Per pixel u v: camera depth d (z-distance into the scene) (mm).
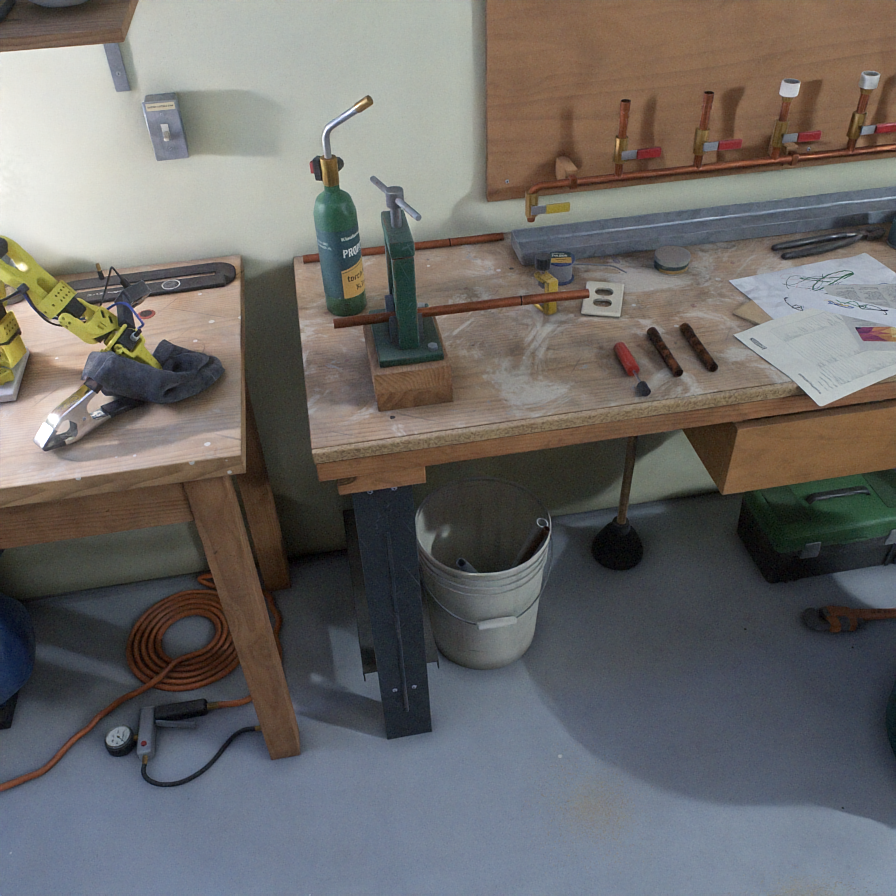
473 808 1781
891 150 1731
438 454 1342
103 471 1248
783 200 1823
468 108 1630
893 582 2194
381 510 1447
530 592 1896
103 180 1593
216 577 1480
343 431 1332
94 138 1543
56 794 1831
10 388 1380
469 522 2075
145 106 1481
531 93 1612
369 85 1570
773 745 1867
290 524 2240
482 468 2237
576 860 1695
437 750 1881
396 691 1791
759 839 1716
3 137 1514
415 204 1735
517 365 1449
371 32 1513
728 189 1842
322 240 1484
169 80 1504
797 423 1463
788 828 1731
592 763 1848
